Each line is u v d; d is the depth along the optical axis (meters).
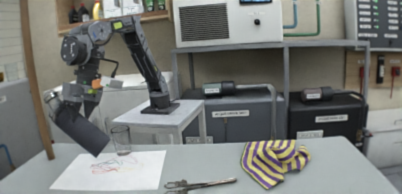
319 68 2.080
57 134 1.833
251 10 1.589
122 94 1.675
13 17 2.174
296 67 2.106
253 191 0.507
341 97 1.813
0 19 1.987
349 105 1.603
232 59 2.158
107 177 0.604
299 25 2.012
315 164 0.579
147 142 1.743
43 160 0.705
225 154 0.692
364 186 0.449
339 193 0.448
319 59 2.061
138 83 1.721
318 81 2.110
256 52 2.118
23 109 1.606
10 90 1.479
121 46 2.246
